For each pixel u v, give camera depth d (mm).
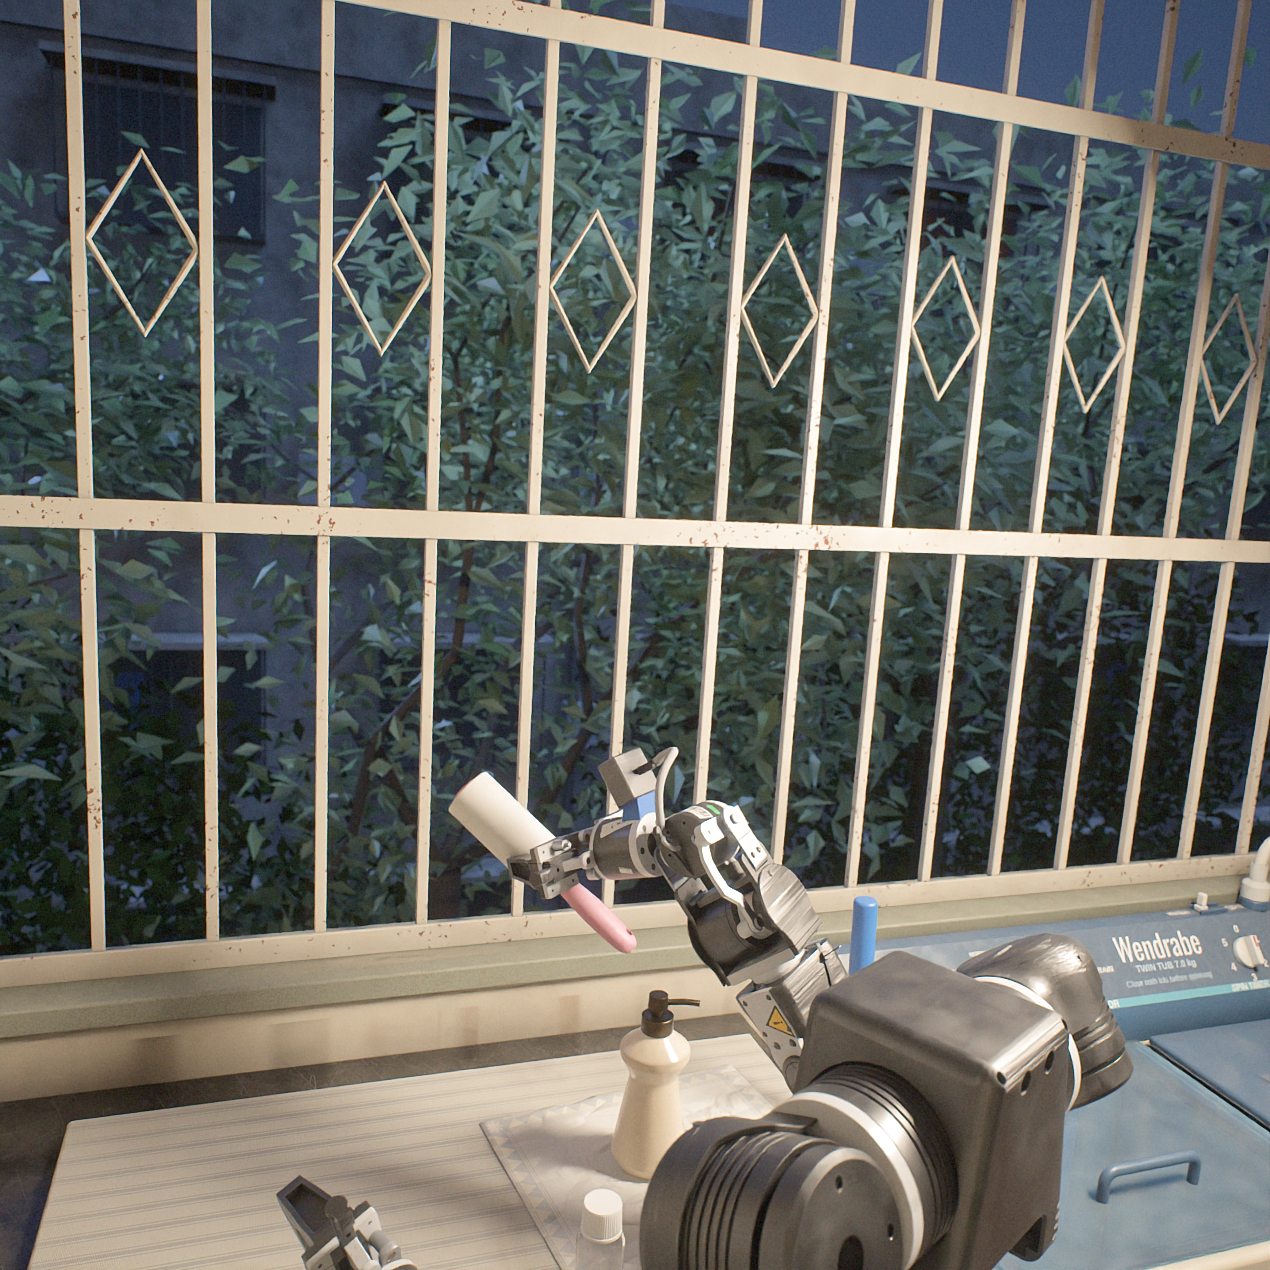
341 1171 1030
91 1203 969
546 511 5068
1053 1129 628
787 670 1390
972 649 4473
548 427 4129
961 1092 567
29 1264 897
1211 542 1558
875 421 4349
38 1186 1003
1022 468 3934
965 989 647
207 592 1146
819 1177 496
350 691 6400
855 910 1106
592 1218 861
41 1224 941
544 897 966
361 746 6494
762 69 1228
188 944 1204
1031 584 1478
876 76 1272
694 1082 1207
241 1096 1156
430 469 1196
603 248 3766
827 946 924
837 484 4344
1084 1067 701
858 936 1106
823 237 1300
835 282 4452
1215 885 1644
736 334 1280
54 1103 1126
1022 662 1497
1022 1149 595
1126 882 1625
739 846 912
